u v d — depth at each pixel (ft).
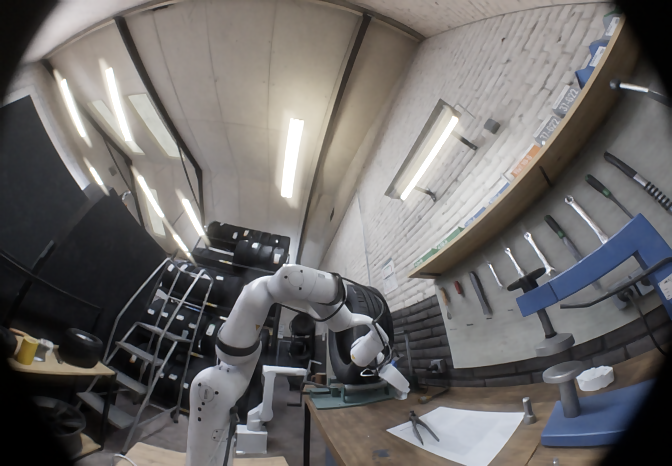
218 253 9.356
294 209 18.195
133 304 2.746
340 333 3.613
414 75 4.584
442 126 2.166
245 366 0.941
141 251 3.261
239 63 5.438
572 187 0.760
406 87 5.187
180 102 6.849
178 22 2.520
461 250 2.085
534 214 1.243
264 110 8.443
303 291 1.097
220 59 5.009
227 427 0.420
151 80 4.665
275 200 17.422
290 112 8.636
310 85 6.950
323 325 10.521
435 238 3.130
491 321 1.499
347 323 1.350
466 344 1.718
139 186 13.308
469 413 0.738
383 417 1.137
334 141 10.712
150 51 3.103
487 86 1.852
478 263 1.992
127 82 3.932
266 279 1.343
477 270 1.979
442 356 2.070
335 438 0.787
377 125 7.987
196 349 4.174
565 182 0.841
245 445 1.897
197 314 5.148
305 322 13.113
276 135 10.448
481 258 1.959
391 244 4.833
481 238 1.860
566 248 0.804
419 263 2.713
